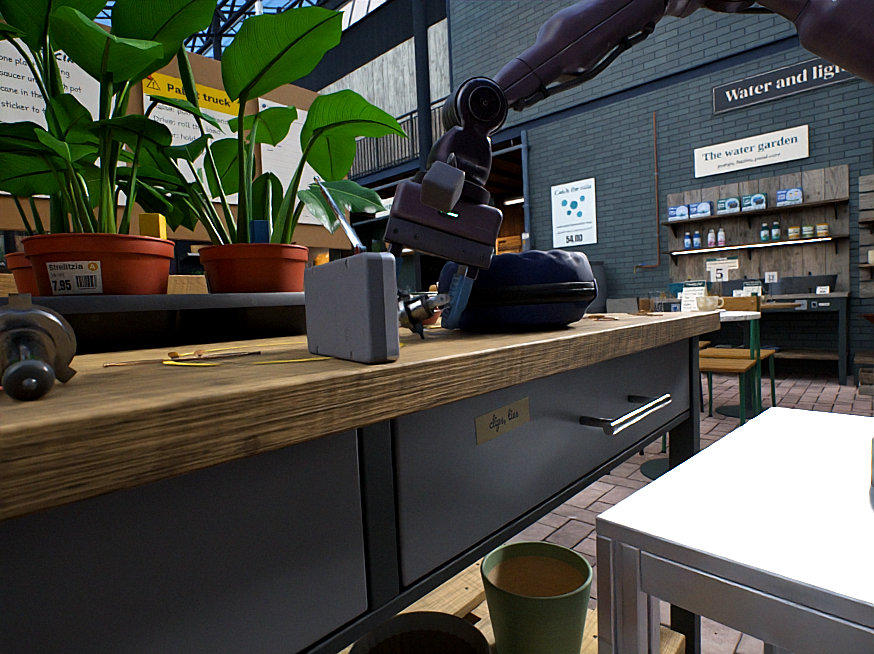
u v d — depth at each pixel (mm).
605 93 6012
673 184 5418
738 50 5023
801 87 4562
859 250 4360
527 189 6587
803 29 437
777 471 508
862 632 292
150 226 523
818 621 309
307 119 569
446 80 8588
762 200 4698
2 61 829
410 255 4513
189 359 342
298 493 261
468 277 433
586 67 433
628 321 605
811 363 4677
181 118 1052
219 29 9814
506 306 479
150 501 208
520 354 359
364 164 9194
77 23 413
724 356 2814
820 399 3573
